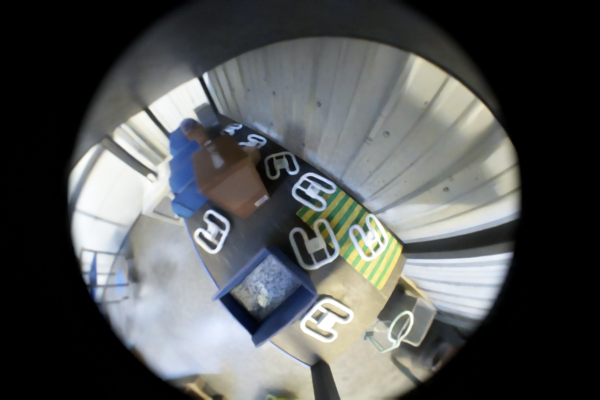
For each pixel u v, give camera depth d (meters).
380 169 0.269
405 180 0.223
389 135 0.190
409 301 0.317
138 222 0.720
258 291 0.238
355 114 0.218
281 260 0.199
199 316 0.422
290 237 0.300
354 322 0.184
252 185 0.251
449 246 0.110
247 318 0.182
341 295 0.232
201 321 0.402
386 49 0.061
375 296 0.217
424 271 0.297
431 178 0.155
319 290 0.244
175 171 0.300
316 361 0.121
